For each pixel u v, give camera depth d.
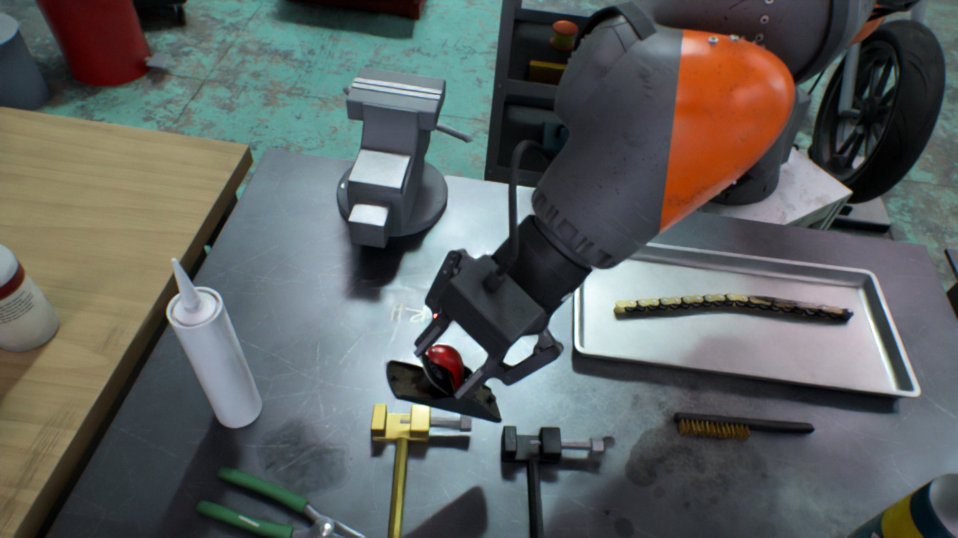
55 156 1.003
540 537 0.667
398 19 3.073
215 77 2.676
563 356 0.828
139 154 1.019
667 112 0.451
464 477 0.716
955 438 0.791
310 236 0.932
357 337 0.826
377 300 0.866
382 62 2.832
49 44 2.740
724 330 0.868
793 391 0.818
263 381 0.776
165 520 0.667
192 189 0.978
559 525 0.690
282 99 2.612
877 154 2.003
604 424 0.770
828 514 0.718
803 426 0.769
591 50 0.474
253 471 0.705
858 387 0.798
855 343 0.868
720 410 0.793
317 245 0.922
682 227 0.996
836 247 0.989
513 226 0.450
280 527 0.656
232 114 2.528
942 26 3.363
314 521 0.666
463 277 0.477
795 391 0.818
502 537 0.678
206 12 2.992
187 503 0.679
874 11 0.781
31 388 0.752
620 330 0.856
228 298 0.852
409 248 0.930
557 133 2.179
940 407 0.818
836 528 0.709
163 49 2.778
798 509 0.719
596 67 0.472
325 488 0.698
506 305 0.479
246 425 0.739
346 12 3.081
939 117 2.832
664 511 0.707
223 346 0.626
